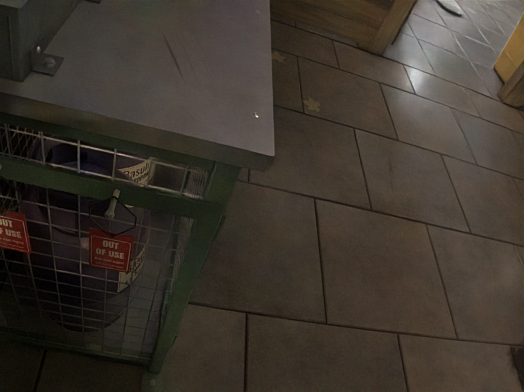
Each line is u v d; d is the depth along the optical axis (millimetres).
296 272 1593
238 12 763
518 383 1568
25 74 482
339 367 1394
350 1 2784
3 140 1289
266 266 1568
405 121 2581
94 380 1132
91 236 650
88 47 561
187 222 1210
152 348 1209
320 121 2278
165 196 606
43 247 853
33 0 437
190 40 650
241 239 1611
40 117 489
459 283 1829
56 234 853
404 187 2145
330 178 2001
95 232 642
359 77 2756
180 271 771
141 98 527
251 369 1299
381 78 2855
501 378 1560
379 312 1592
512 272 1997
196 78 590
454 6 4549
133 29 622
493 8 5623
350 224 1848
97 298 986
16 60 457
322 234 1759
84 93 501
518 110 3391
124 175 1012
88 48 560
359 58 2946
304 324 1461
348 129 2315
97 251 680
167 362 1232
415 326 1602
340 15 2872
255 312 1436
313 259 1659
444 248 1945
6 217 618
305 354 1388
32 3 437
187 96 558
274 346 1374
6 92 462
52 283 922
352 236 1805
